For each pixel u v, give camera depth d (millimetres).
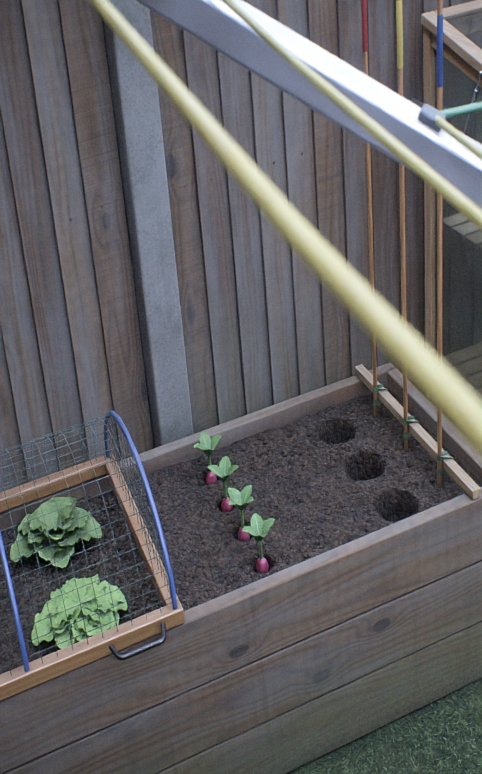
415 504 2504
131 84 2421
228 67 2540
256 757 2382
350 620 2362
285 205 172
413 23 2709
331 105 537
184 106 220
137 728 2214
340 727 2460
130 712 2192
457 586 2464
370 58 2684
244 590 2235
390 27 2688
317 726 2429
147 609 2283
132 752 2230
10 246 2471
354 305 145
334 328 2918
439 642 2503
